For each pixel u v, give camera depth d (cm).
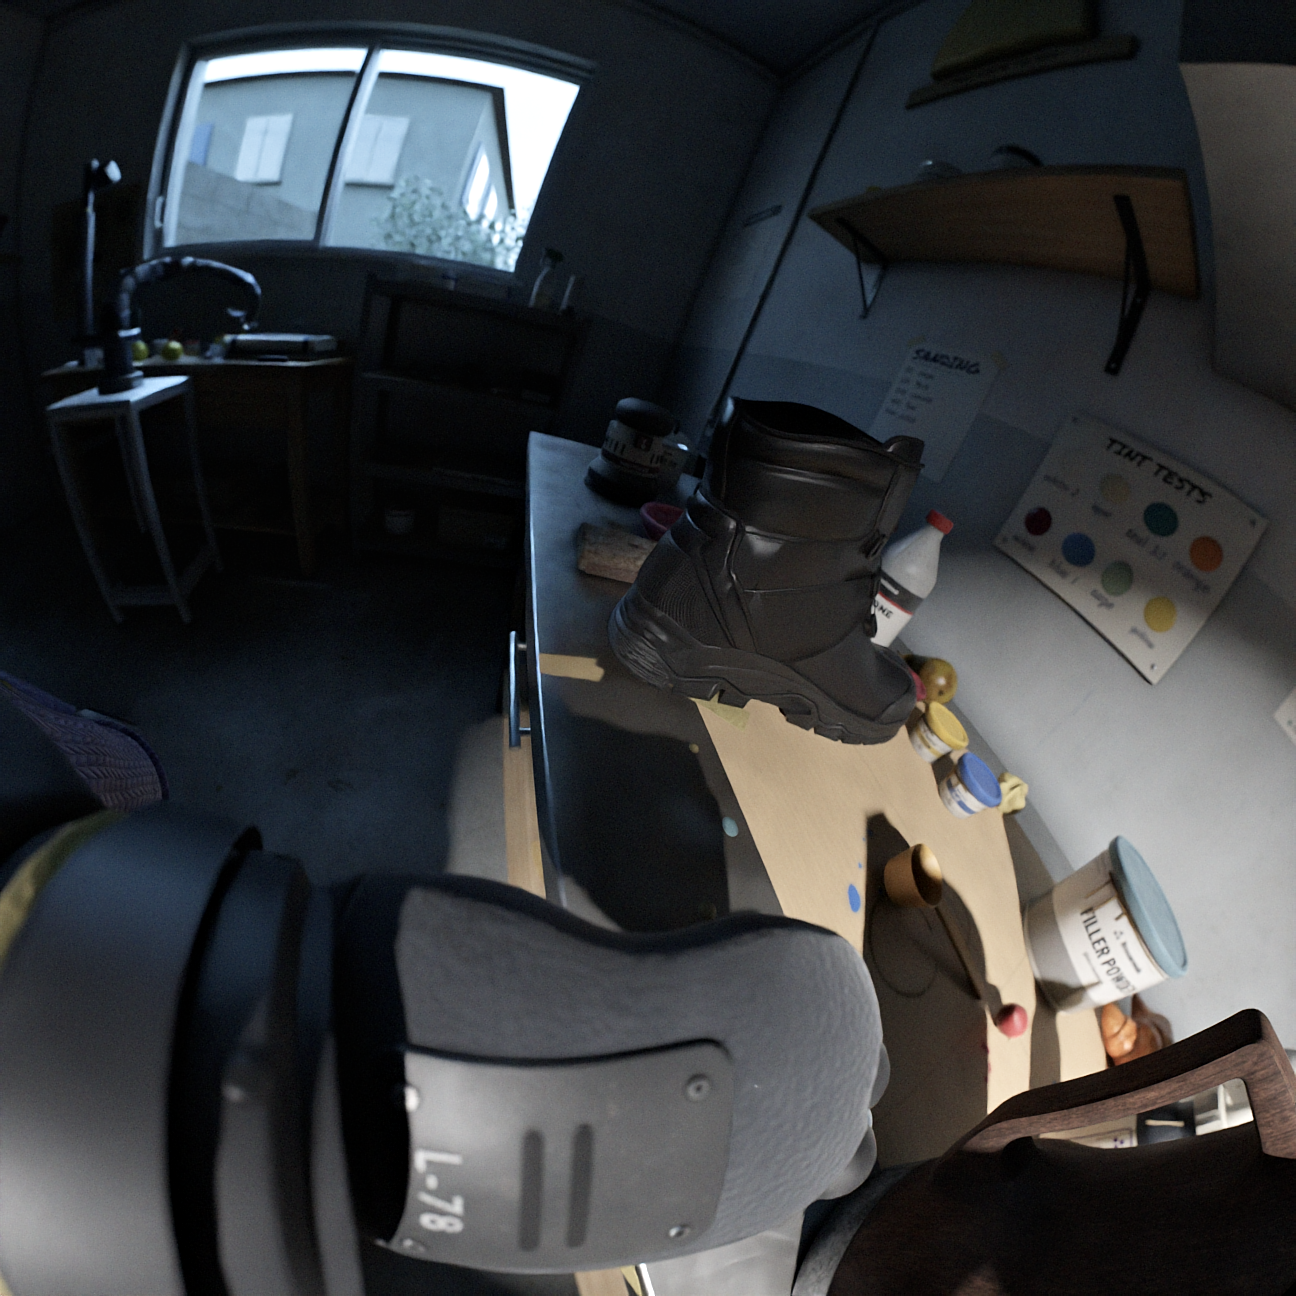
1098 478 26.0
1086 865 15.4
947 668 37.7
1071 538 30.3
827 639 24.9
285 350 88.0
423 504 181.3
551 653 26.7
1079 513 29.1
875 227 44.2
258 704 89.8
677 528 24.0
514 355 146.5
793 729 28.8
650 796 20.3
